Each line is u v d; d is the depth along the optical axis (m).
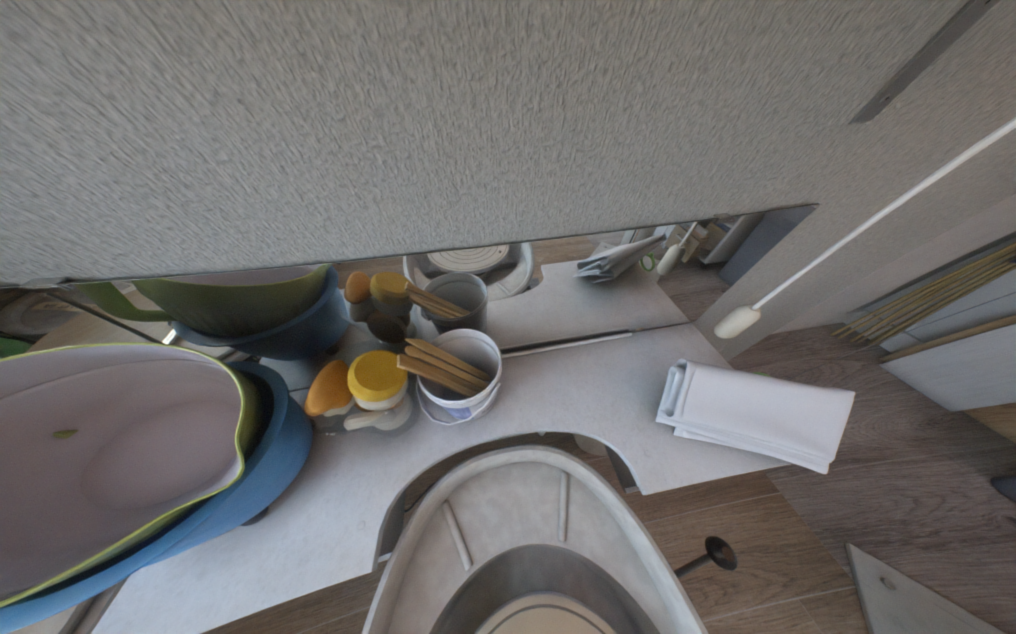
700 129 0.259
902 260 0.889
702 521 0.785
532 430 0.425
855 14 0.222
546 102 0.215
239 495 0.281
